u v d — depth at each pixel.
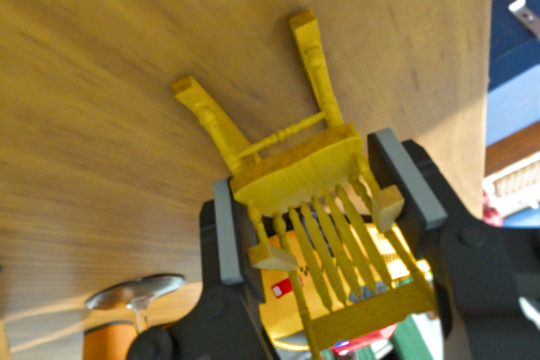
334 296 0.209
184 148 0.139
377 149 0.105
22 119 0.102
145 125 0.121
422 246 0.094
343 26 0.111
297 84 0.128
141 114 0.115
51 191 0.135
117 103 0.108
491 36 1.022
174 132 0.129
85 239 0.179
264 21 0.100
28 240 0.161
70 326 0.313
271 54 0.111
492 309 0.068
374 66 0.134
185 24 0.092
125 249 0.206
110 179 0.141
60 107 0.102
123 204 0.161
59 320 0.286
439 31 0.128
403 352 1.733
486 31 0.138
